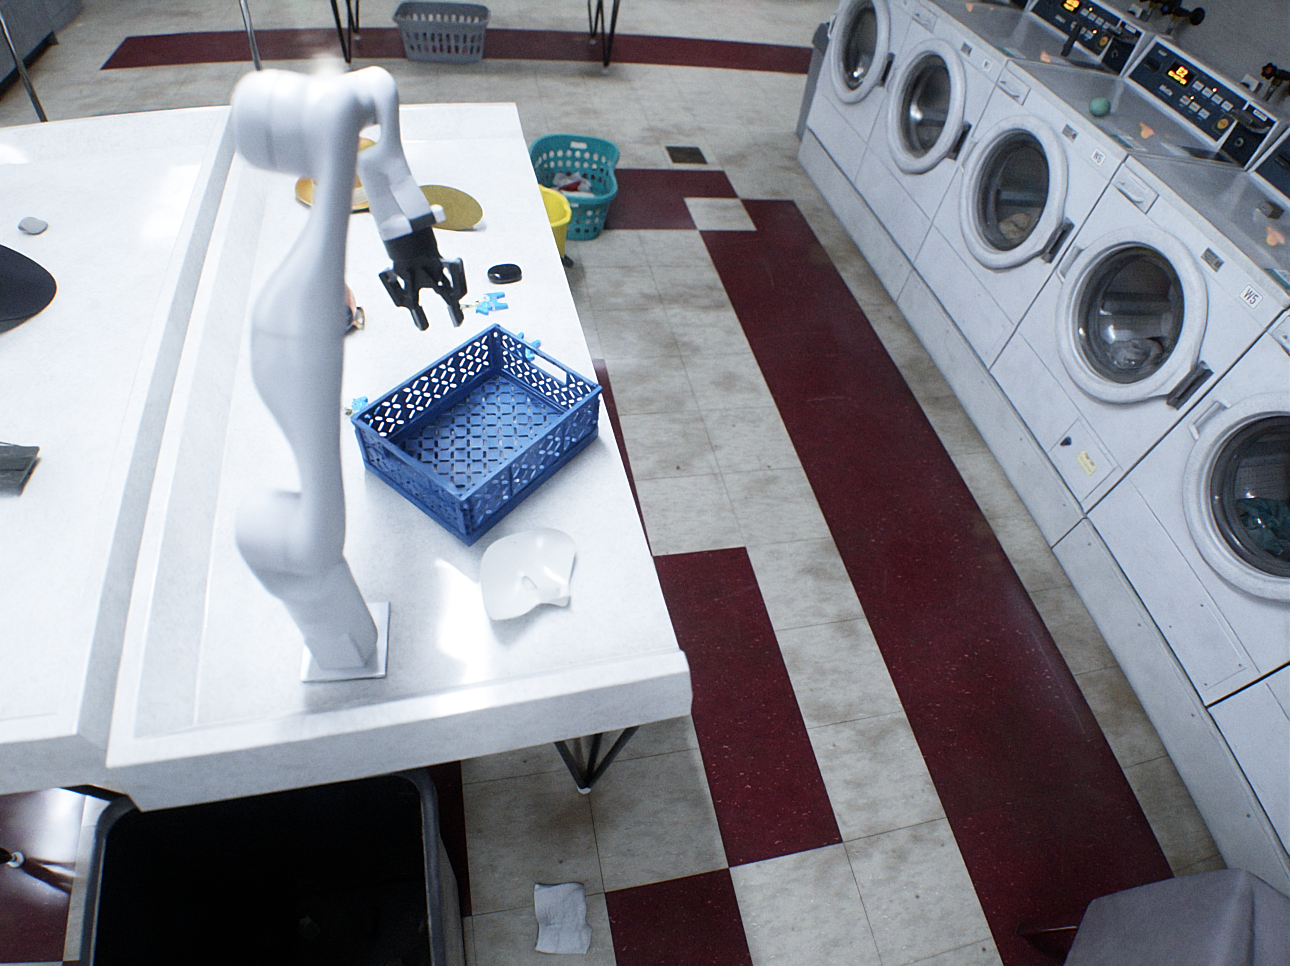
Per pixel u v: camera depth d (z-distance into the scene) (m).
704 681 1.907
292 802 0.976
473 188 1.767
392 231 0.898
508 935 1.476
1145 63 2.279
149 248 1.484
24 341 1.270
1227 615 1.703
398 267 1.004
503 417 1.276
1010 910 1.612
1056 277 2.185
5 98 3.550
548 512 1.168
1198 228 1.678
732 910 1.560
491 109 1.906
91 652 0.849
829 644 2.022
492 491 1.069
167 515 0.988
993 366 2.535
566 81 4.234
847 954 1.523
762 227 3.395
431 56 4.192
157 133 1.735
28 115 3.434
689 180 3.603
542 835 1.616
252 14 4.537
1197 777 1.813
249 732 0.816
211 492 1.096
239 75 3.890
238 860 1.166
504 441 1.241
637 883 1.575
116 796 1.087
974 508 2.417
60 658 0.910
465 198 1.592
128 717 0.804
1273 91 2.050
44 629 0.931
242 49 4.136
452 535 1.118
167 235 1.520
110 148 1.715
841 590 2.142
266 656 0.957
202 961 1.023
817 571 2.175
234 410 1.224
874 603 2.126
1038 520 2.392
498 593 1.057
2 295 1.300
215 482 1.114
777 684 1.926
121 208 1.570
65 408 1.180
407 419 1.195
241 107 0.561
